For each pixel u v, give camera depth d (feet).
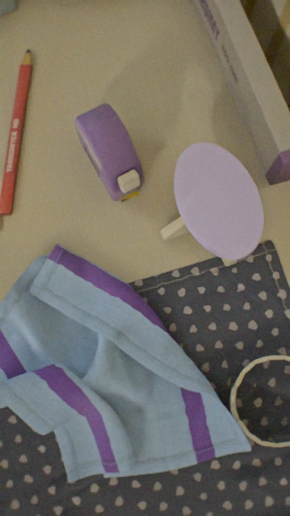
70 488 1.219
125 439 1.195
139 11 1.547
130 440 1.235
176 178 1.223
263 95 1.298
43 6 1.549
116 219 1.387
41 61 1.501
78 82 1.485
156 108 1.467
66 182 1.410
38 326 1.257
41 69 1.494
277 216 1.395
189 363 1.260
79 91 1.478
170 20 1.540
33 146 1.435
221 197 1.207
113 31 1.528
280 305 1.334
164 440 1.241
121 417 1.258
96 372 1.194
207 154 1.239
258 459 1.243
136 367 1.262
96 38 1.522
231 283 1.347
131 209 1.394
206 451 1.242
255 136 1.400
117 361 1.239
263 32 1.635
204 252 1.368
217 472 1.235
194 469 1.235
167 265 1.359
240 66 1.339
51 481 1.223
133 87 1.483
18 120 1.429
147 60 1.505
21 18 1.538
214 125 1.457
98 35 1.524
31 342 1.256
